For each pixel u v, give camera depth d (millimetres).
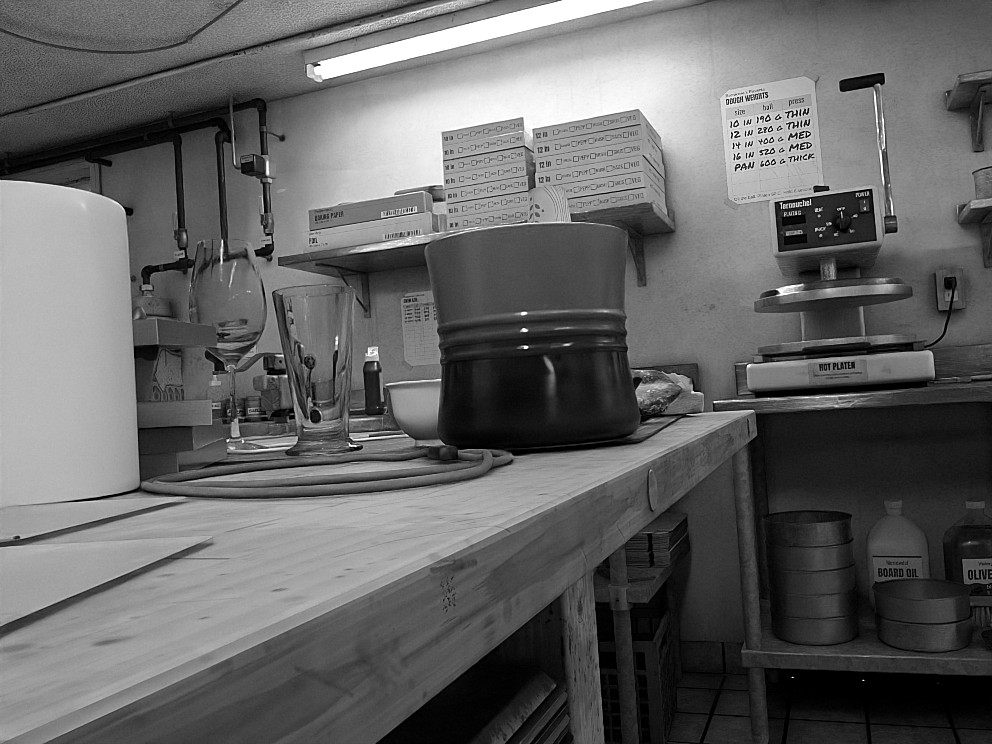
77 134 3450
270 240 3081
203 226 3370
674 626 2595
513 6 2534
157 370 671
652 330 2722
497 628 274
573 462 518
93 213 495
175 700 142
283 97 3221
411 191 2795
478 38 2632
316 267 2891
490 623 269
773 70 2590
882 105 2271
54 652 158
